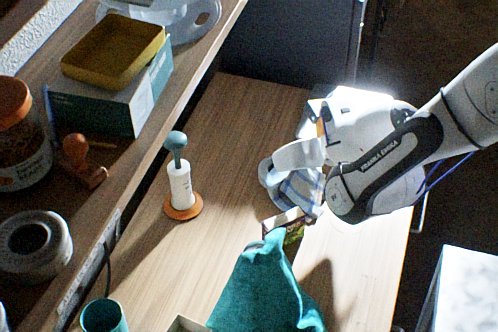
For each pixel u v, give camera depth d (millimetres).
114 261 1254
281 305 1086
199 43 953
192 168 1426
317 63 1679
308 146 1172
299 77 1730
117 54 831
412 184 1047
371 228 1302
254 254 1044
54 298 651
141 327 1153
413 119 905
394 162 934
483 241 2329
